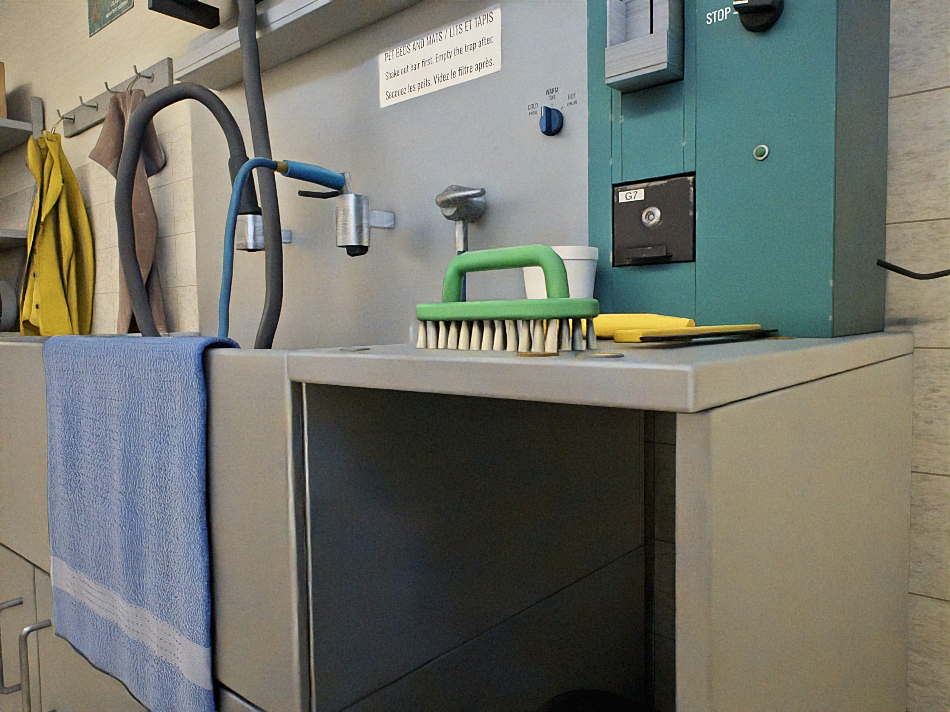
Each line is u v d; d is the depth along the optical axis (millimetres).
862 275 726
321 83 1459
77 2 2370
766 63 664
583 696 810
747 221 684
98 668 830
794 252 657
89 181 2386
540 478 829
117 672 804
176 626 693
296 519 567
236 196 1072
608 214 784
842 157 651
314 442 578
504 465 775
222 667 650
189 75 1611
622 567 990
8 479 1046
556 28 1075
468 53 1193
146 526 729
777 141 661
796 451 462
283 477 566
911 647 847
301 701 576
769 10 649
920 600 838
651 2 740
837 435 544
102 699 854
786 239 661
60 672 948
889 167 834
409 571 667
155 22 2015
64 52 2468
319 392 581
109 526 793
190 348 644
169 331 2063
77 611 870
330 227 1466
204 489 645
